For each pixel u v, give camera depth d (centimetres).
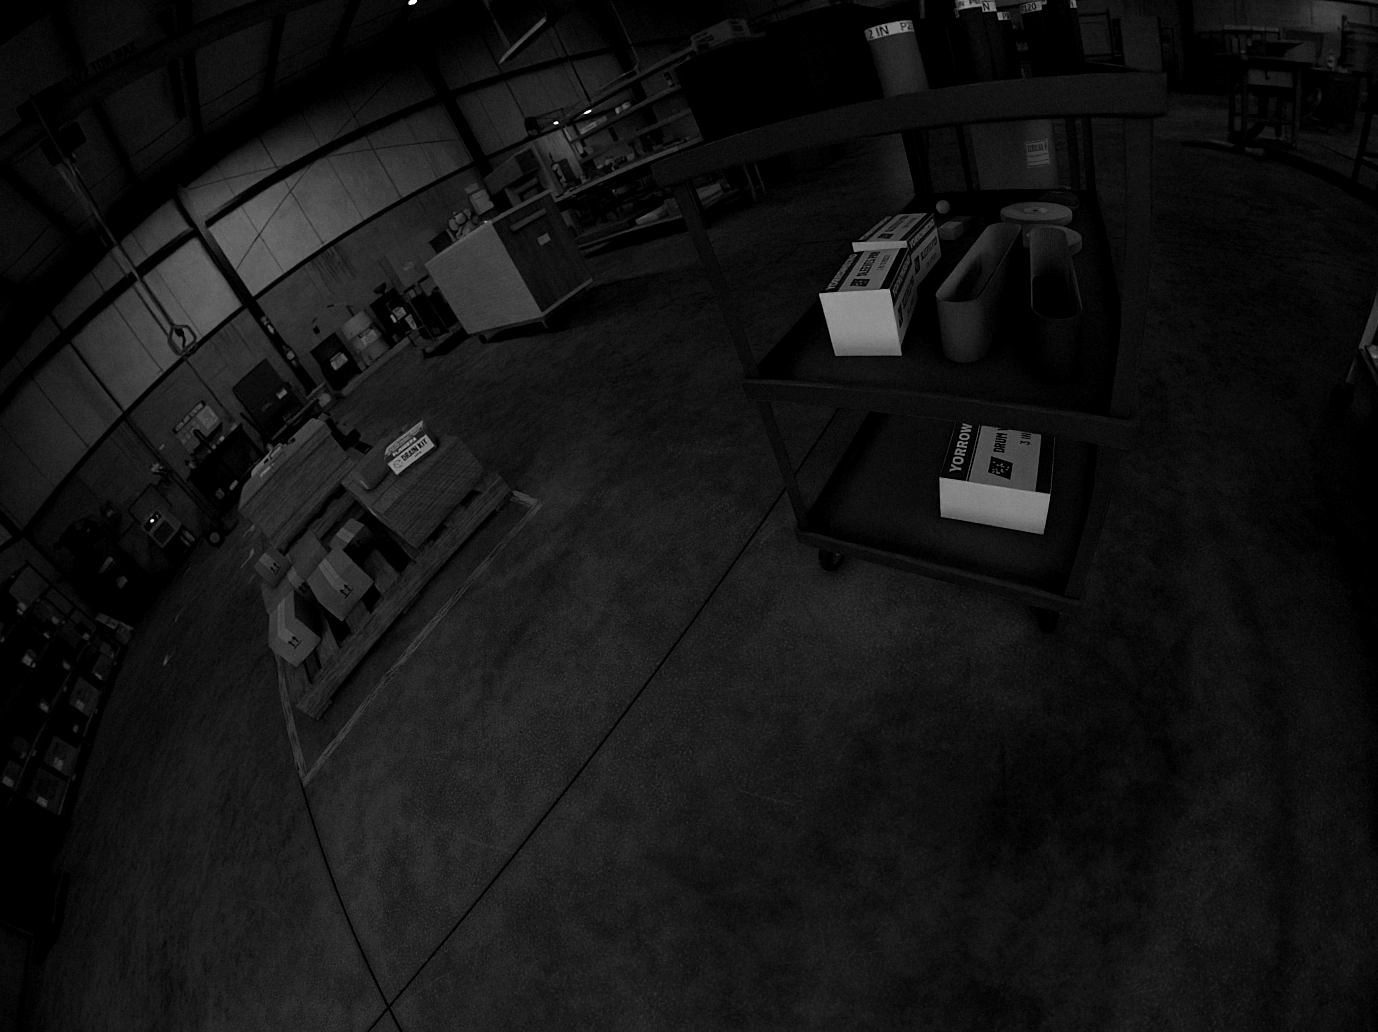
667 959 63.5
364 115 634.5
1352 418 62.1
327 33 434.0
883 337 73.8
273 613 157.1
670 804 86.0
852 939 57.1
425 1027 59.5
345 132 622.0
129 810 146.4
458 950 72.3
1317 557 53.8
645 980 61.4
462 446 179.4
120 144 275.1
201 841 114.5
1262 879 31.5
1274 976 21.4
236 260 556.7
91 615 417.0
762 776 84.0
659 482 161.9
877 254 78.9
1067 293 70.1
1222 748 47.9
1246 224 138.7
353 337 706.5
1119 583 77.5
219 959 75.1
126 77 114.0
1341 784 30.7
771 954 59.5
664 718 100.8
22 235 214.4
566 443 208.5
